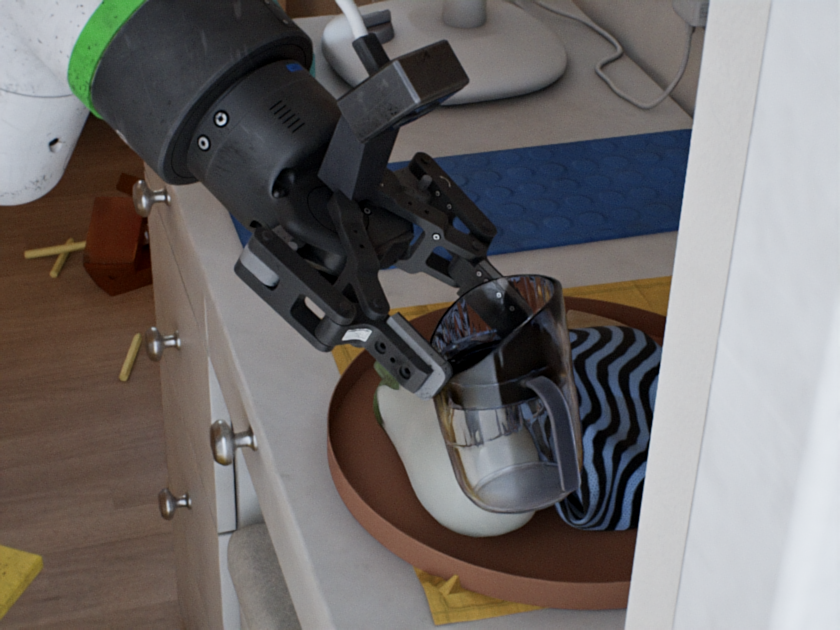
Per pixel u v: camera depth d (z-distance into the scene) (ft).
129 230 8.253
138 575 6.465
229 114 2.347
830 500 0.359
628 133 4.532
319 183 2.393
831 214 0.330
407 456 2.992
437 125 4.540
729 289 0.381
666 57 4.880
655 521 0.927
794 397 0.357
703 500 0.412
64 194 9.209
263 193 2.339
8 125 2.660
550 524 3.039
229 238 3.954
